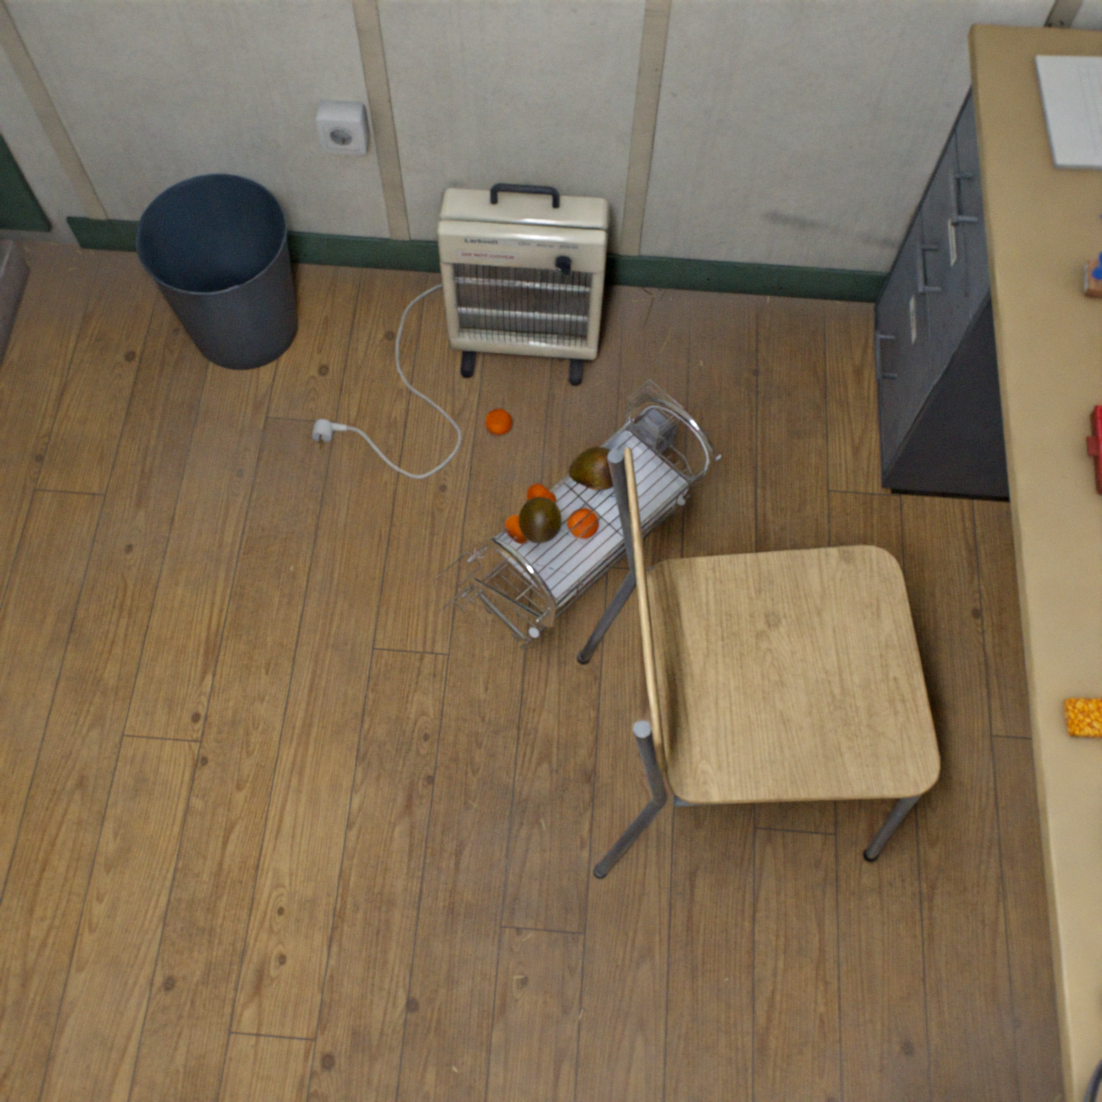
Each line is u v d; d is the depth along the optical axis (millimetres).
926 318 2059
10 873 2016
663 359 2446
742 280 2470
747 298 2510
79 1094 1877
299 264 2541
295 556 2260
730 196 2262
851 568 1757
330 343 2459
